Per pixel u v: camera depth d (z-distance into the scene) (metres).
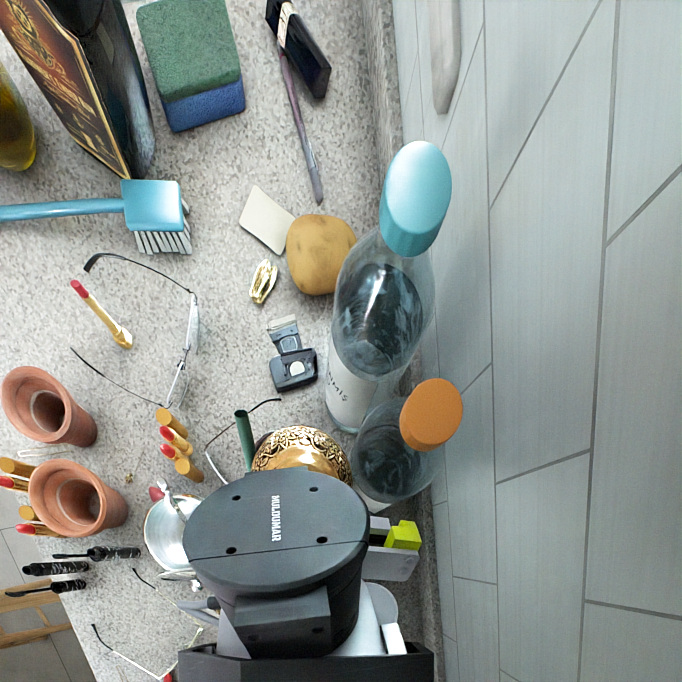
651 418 0.152
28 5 0.240
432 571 0.451
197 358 0.405
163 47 0.306
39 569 0.385
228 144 0.351
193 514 0.090
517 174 0.199
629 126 0.139
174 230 0.348
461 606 0.396
